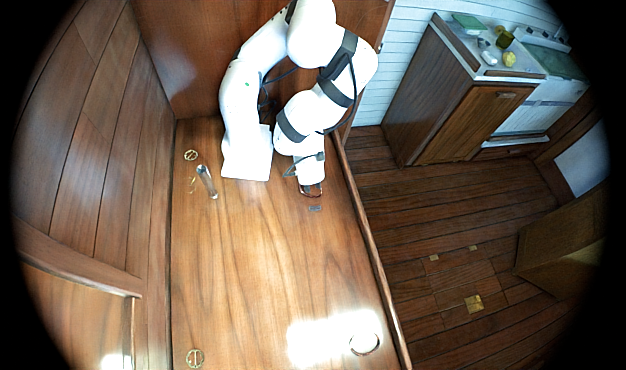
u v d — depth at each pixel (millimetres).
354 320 577
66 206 276
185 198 676
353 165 1861
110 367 280
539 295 1521
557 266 1296
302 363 524
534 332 1405
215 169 728
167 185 661
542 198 1926
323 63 424
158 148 624
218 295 572
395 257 1562
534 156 2064
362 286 616
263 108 844
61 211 266
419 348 1322
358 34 675
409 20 1321
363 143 1971
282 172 747
